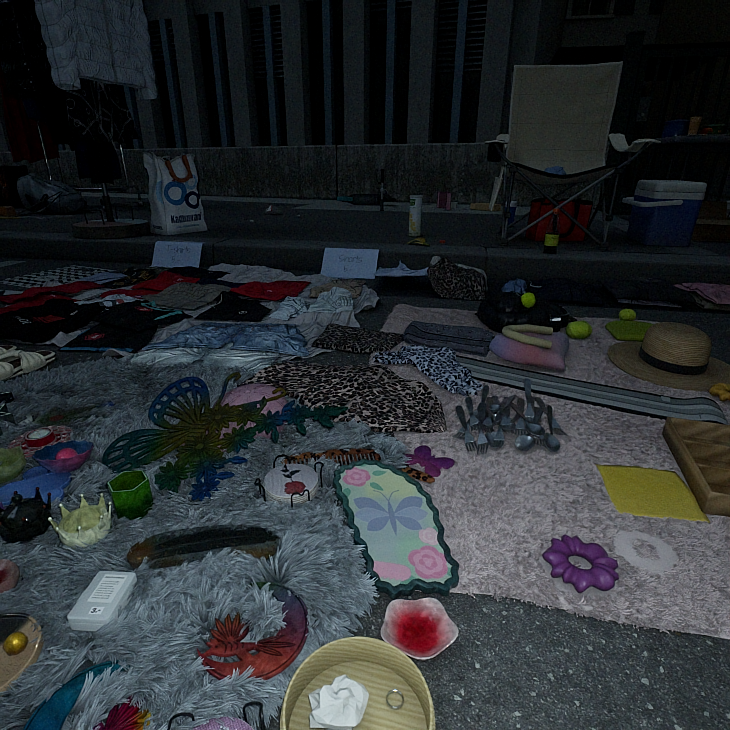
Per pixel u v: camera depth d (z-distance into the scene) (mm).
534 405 1164
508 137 2846
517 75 2813
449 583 657
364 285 2292
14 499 717
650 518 793
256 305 1947
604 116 2772
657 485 875
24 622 595
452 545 740
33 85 2481
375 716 511
